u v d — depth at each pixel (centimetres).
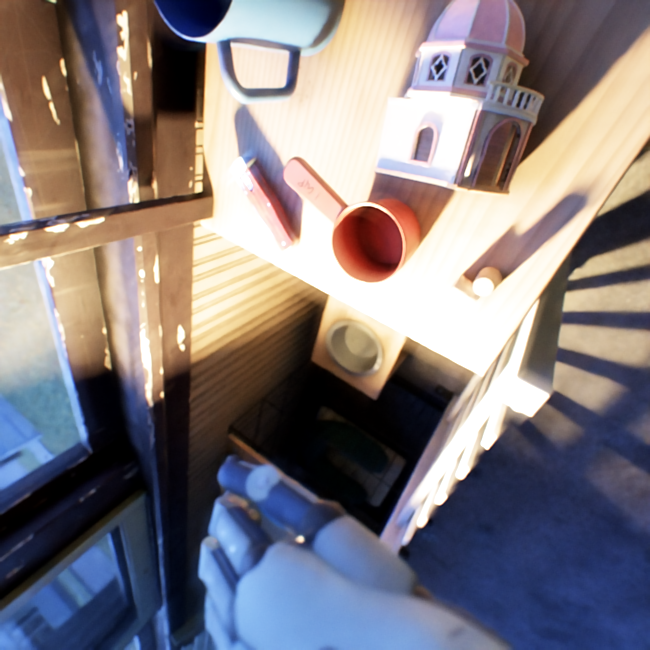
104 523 89.0
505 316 39.5
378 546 12.0
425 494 84.5
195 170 60.0
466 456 66.0
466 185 28.2
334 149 41.9
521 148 28.6
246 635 11.4
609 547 134.1
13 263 36.7
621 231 95.4
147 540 112.1
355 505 200.4
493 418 62.3
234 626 12.0
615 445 118.2
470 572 178.6
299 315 129.5
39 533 74.6
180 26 29.8
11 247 35.9
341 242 41.5
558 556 147.6
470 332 42.3
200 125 58.9
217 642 13.8
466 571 179.9
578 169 31.2
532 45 29.6
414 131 30.0
